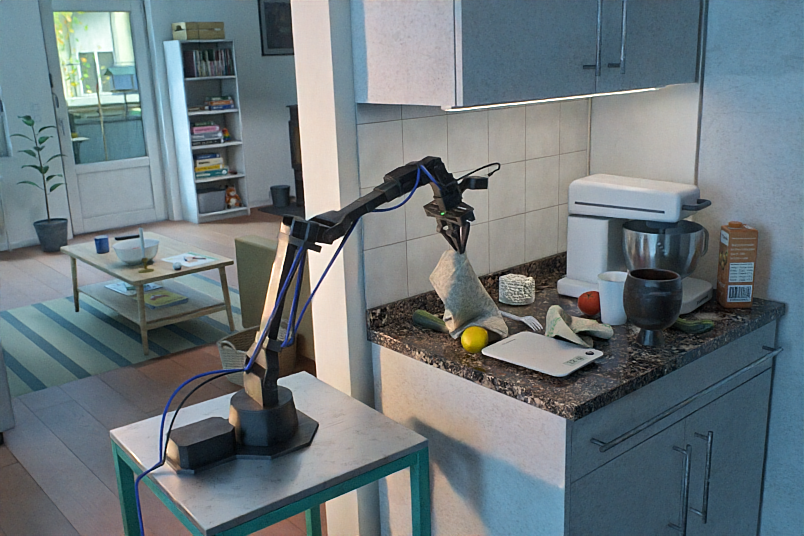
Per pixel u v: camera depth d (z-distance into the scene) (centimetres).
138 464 152.9
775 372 213.7
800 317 205.6
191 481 144.3
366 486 208.5
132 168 772.8
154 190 789.3
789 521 219.2
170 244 502.6
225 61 770.0
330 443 156.3
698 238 199.1
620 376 164.3
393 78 171.8
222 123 810.6
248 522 134.4
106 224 764.2
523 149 223.4
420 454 156.0
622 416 166.8
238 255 440.0
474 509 180.2
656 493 182.4
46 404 380.1
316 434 160.2
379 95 176.5
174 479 145.2
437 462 187.2
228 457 150.5
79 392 392.4
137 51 754.0
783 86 197.4
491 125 213.4
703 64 213.1
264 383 152.8
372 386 203.5
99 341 461.3
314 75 184.1
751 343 200.6
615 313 192.7
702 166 217.9
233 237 714.8
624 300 179.5
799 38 192.3
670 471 184.8
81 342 460.7
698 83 214.0
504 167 219.6
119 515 285.1
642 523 180.6
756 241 198.0
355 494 207.2
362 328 197.9
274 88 844.7
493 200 219.1
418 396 187.7
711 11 207.4
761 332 203.3
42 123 701.0
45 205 714.9
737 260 199.4
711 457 197.4
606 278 197.7
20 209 701.8
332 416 167.9
